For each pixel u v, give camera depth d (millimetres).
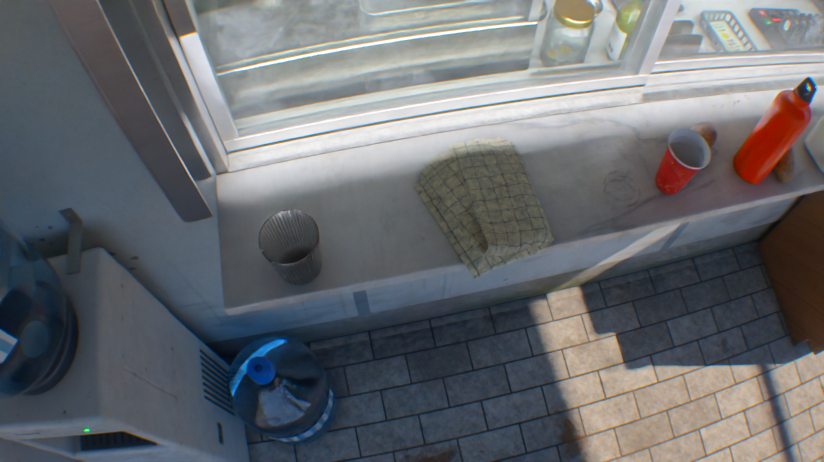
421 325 1905
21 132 746
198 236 1149
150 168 786
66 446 1083
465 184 930
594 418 1758
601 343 1870
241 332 1684
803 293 1754
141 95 655
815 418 1707
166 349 1205
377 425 1759
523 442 1731
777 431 1699
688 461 1678
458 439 1739
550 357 1852
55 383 847
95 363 871
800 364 1804
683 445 1703
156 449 1133
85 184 905
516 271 1704
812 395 1748
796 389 1763
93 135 807
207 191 1019
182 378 1267
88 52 568
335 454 1717
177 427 1152
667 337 1873
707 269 1983
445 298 1776
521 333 1890
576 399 1788
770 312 1901
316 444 1730
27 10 567
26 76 658
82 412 832
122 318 1000
